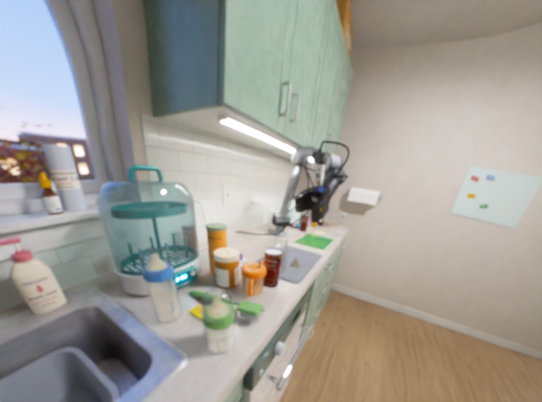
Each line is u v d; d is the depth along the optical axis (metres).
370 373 1.345
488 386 1.272
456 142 1.315
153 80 0.474
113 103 0.482
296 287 0.613
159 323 0.406
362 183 1.779
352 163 1.748
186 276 0.520
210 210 0.889
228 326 0.328
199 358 0.341
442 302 1.845
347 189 1.866
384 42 1.211
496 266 1.496
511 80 1.028
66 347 0.397
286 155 1.237
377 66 1.337
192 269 0.533
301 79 0.672
